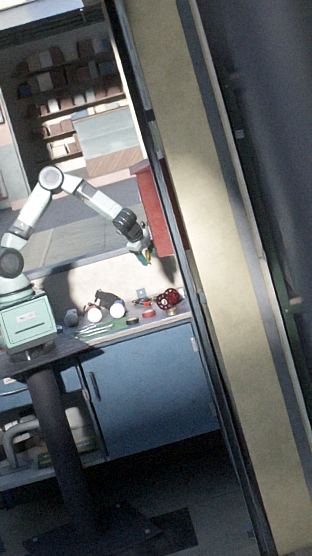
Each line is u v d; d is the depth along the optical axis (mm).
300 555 4134
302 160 173
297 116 172
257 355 4073
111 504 5109
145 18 3884
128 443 4861
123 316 5039
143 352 4814
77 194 4591
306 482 4149
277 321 4063
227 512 4691
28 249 13524
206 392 4861
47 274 5268
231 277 4028
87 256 5311
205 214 3990
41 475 4859
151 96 3920
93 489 5350
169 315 4825
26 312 4500
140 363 4819
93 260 5278
